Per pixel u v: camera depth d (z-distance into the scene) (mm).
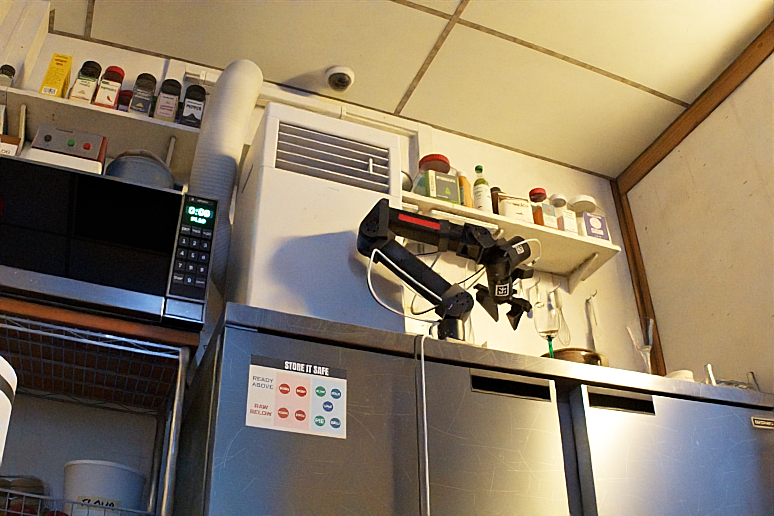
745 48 2549
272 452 1265
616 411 1606
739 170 2530
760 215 2397
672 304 2760
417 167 2817
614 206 3167
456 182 2523
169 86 2349
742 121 2549
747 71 2530
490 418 1471
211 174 2058
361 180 1890
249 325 1369
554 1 2410
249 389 1308
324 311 1648
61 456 1802
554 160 3134
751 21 2434
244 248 1763
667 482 1559
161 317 1616
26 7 2303
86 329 1537
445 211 2457
